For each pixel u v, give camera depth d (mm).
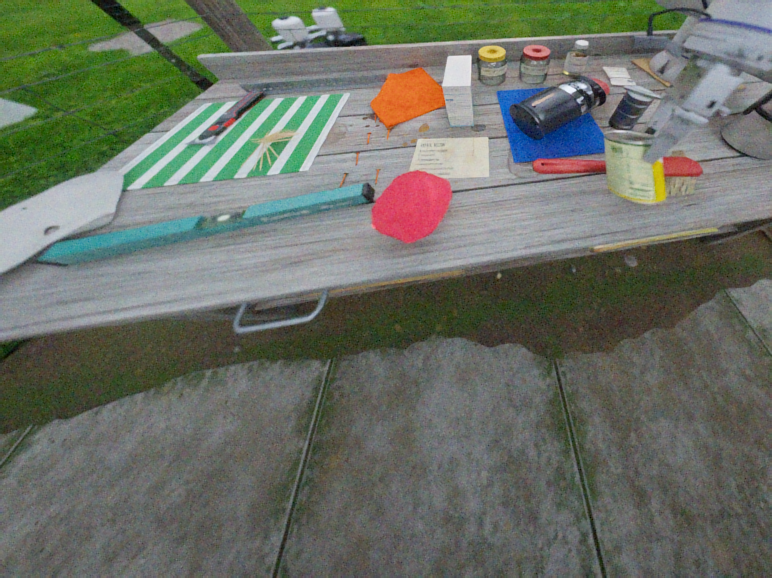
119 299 325
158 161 498
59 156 1237
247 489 540
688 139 566
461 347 718
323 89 706
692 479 555
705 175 488
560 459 573
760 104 487
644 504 531
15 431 597
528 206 433
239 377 669
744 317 781
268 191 451
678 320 771
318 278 346
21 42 2233
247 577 469
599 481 552
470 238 390
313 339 728
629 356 708
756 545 498
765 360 704
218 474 554
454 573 473
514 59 844
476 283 843
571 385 663
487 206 432
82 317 310
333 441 589
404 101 650
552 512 523
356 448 582
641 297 816
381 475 555
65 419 610
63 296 327
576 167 437
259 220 391
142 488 540
